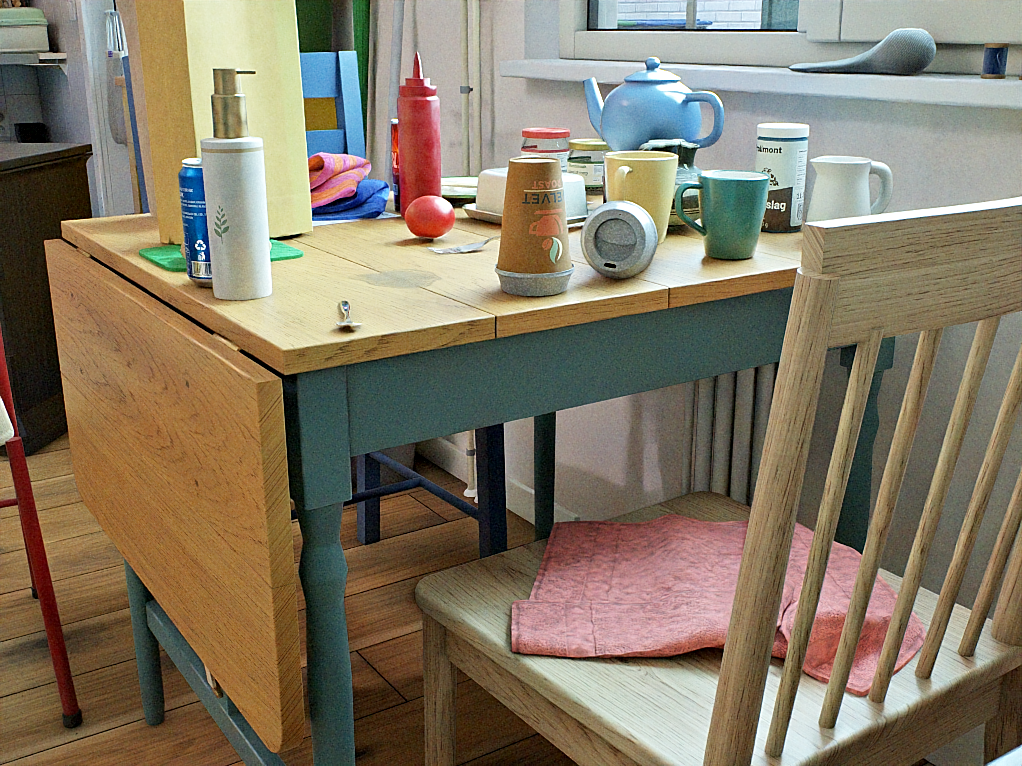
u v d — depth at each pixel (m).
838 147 1.560
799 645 0.831
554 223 1.056
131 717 1.719
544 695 0.991
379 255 1.265
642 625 1.054
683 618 1.040
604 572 1.166
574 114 2.043
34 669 1.849
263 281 1.068
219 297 1.066
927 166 1.447
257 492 0.936
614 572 1.166
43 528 2.368
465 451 2.588
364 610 2.031
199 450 1.056
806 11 1.636
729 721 0.807
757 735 0.905
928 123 1.435
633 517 1.306
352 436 0.988
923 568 0.891
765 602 0.766
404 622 1.989
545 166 1.043
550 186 1.048
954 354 1.460
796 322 0.694
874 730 0.918
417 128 1.452
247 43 1.290
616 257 1.129
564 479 2.271
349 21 2.717
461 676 1.824
